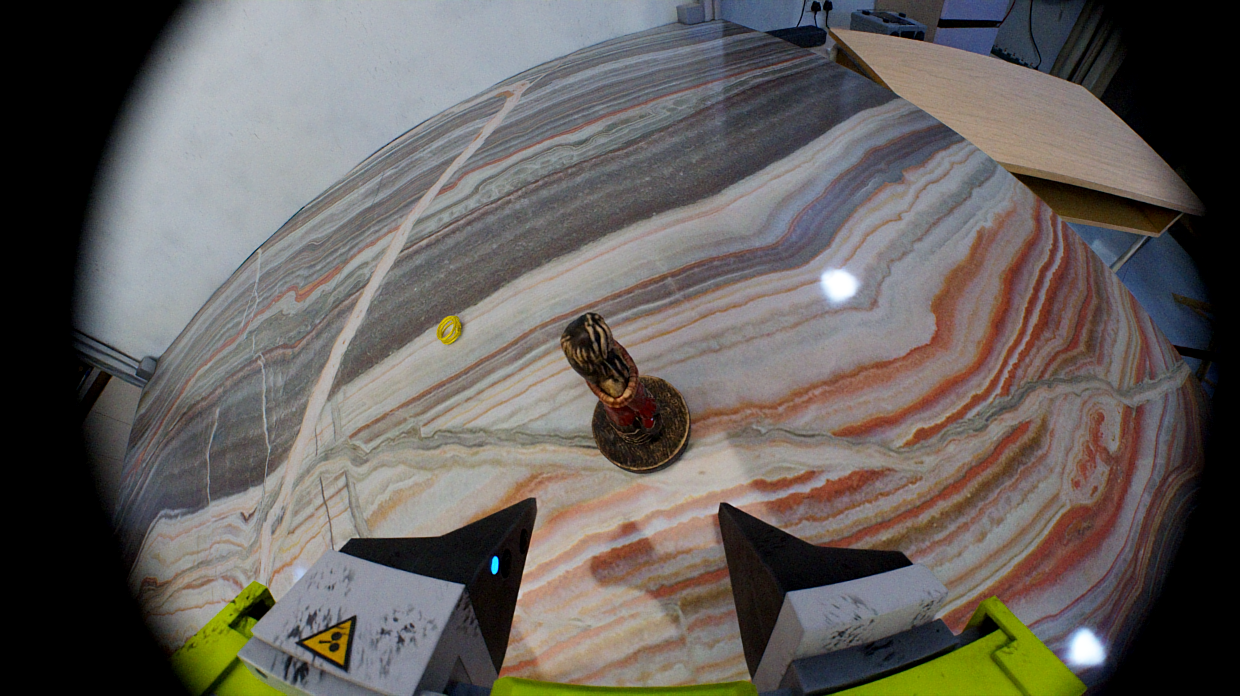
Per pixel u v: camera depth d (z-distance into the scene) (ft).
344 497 0.711
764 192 0.954
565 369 0.790
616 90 1.387
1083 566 0.375
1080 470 0.466
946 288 0.736
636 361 0.774
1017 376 0.603
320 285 1.134
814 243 0.850
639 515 0.630
